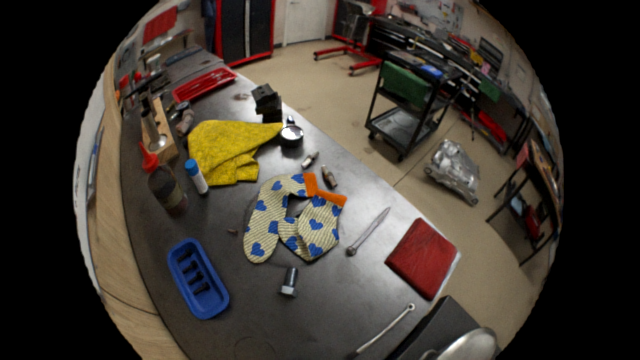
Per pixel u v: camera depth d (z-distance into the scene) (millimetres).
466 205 1602
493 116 2551
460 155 1580
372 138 1917
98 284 85
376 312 318
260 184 448
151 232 349
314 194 436
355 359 264
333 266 364
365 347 274
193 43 2093
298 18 2966
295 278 329
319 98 2249
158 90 694
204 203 408
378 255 381
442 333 299
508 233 1453
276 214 406
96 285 73
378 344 281
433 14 2186
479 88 1910
